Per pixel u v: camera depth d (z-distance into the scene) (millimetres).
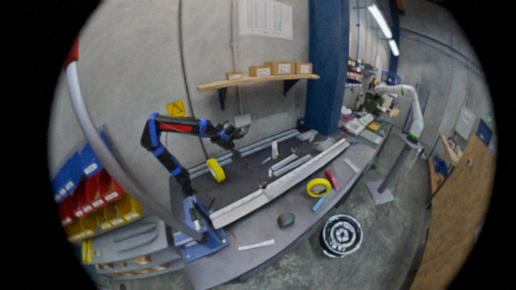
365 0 854
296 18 689
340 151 840
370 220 1204
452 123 1394
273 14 597
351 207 1408
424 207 1052
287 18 659
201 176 732
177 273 711
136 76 366
